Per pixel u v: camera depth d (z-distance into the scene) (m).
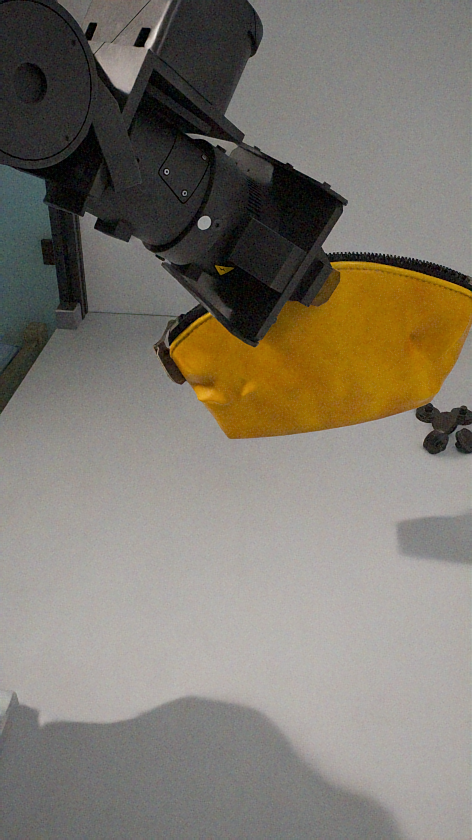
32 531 0.562
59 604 0.498
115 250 0.886
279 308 0.351
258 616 0.494
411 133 0.790
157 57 0.283
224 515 0.587
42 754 0.401
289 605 0.504
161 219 0.326
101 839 0.363
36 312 1.734
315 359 0.435
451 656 0.470
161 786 0.388
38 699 0.432
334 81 0.764
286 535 0.568
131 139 0.299
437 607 0.507
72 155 0.296
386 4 0.722
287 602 0.506
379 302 0.421
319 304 0.407
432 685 0.450
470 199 0.828
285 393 0.450
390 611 0.502
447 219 0.842
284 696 0.439
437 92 0.765
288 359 0.436
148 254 0.887
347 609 0.502
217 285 0.390
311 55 0.751
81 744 0.407
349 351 0.432
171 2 0.280
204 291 0.398
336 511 0.596
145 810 0.376
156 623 0.486
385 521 0.587
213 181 0.328
